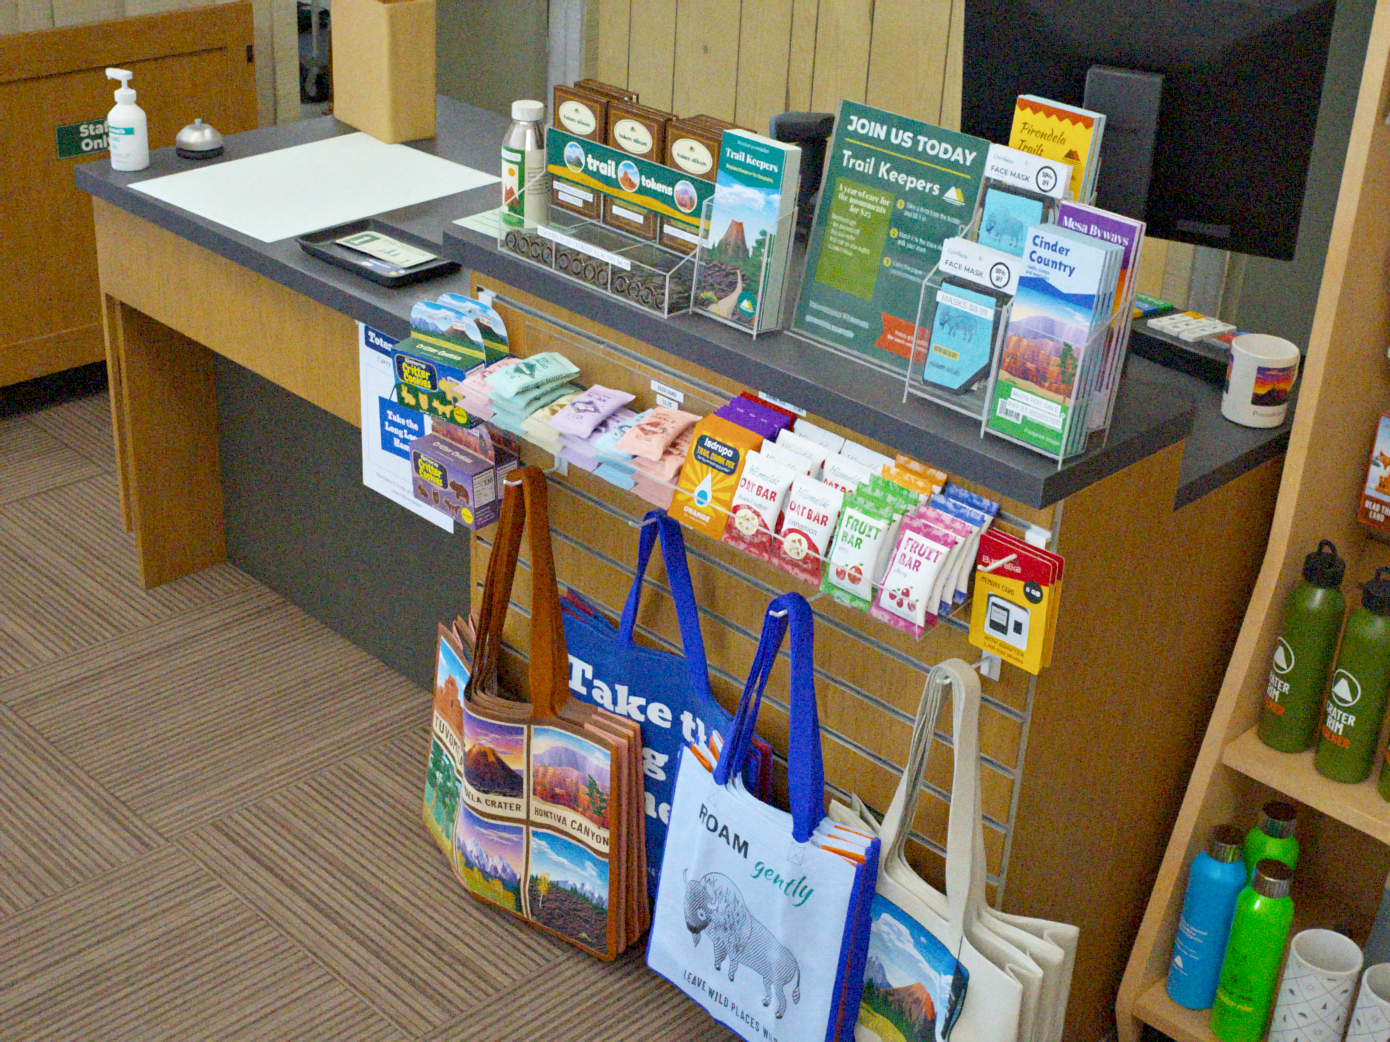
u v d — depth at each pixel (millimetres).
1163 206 2248
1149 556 2259
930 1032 2261
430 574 3293
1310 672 2418
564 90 2497
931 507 2124
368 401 2904
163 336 3497
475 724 2688
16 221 4096
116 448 3544
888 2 4467
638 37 5074
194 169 3296
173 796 3095
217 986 2703
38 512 3931
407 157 3414
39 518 3908
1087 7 2133
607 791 2633
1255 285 4241
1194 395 2465
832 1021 2343
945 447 2097
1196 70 2118
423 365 2591
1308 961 2459
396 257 2930
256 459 3591
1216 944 2514
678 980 2549
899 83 4516
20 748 3189
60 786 3101
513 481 2579
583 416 2401
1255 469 2388
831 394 2193
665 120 2396
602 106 2456
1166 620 2357
